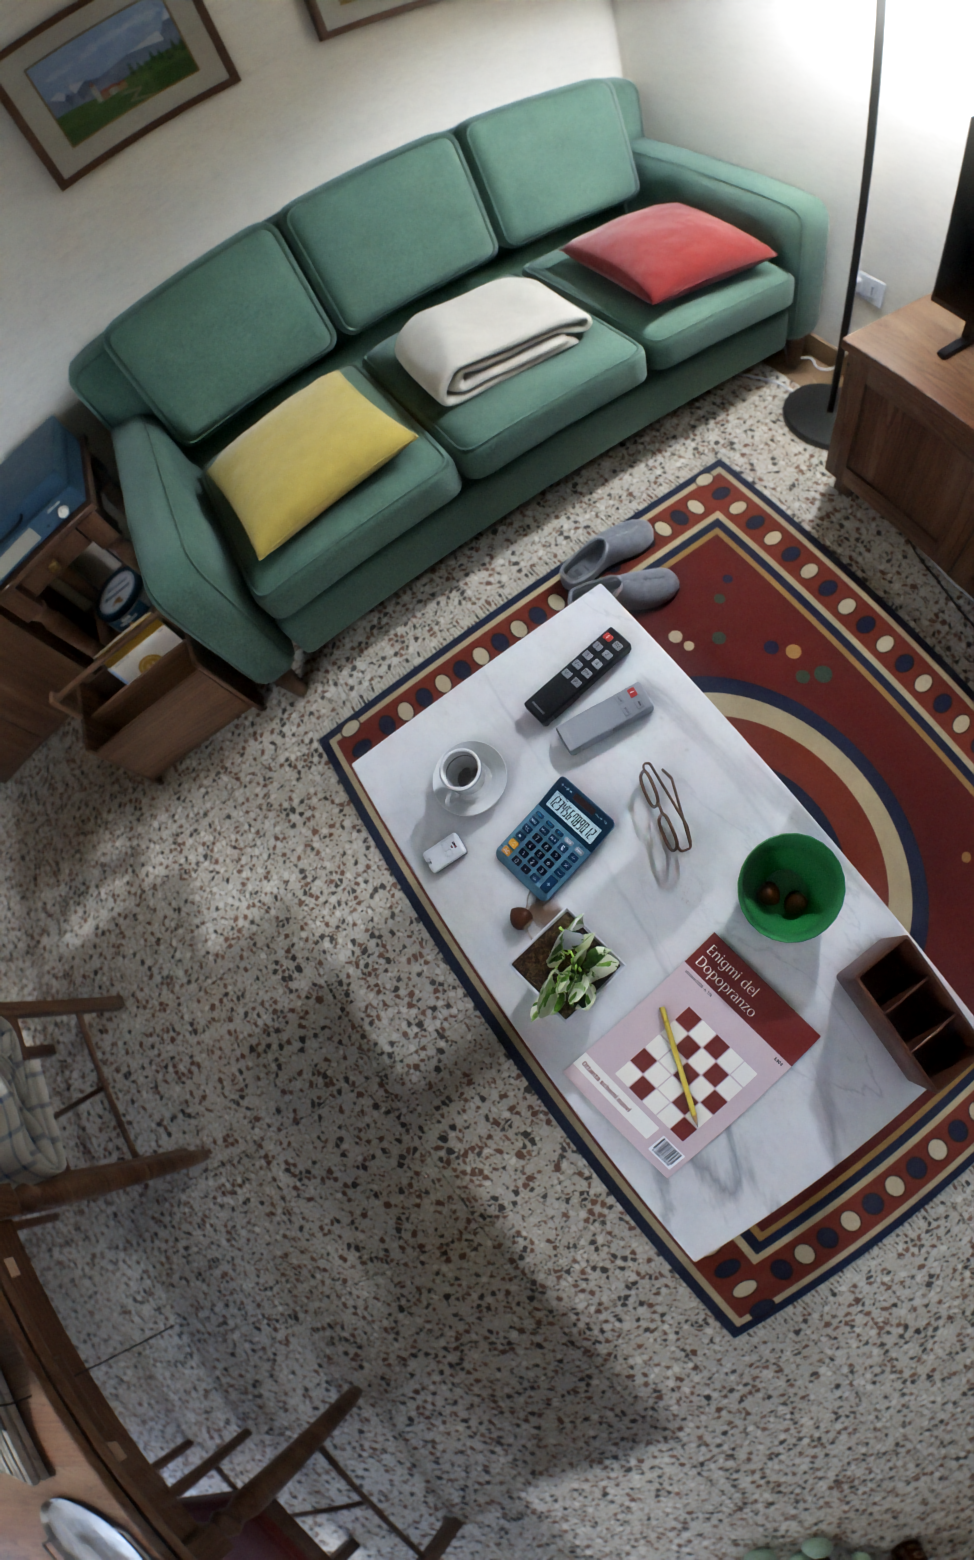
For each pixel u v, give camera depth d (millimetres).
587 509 1663
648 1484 722
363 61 1051
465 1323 960
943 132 860
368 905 1363
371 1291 1011
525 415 1276
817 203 1215
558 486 1712
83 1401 407
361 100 1143
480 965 843
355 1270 1035
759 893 794
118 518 1678
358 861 1406
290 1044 1265
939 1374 723
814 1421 737
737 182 1299
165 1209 1128
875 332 1111
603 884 858
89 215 983
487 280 1666
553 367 1298
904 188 1058
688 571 1532
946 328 1092
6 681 1450
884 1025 647
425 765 971
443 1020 1240
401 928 1331
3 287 962
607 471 1704
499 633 1558
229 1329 981
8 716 1529
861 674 1356
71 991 1397
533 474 1458
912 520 1328
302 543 1226
